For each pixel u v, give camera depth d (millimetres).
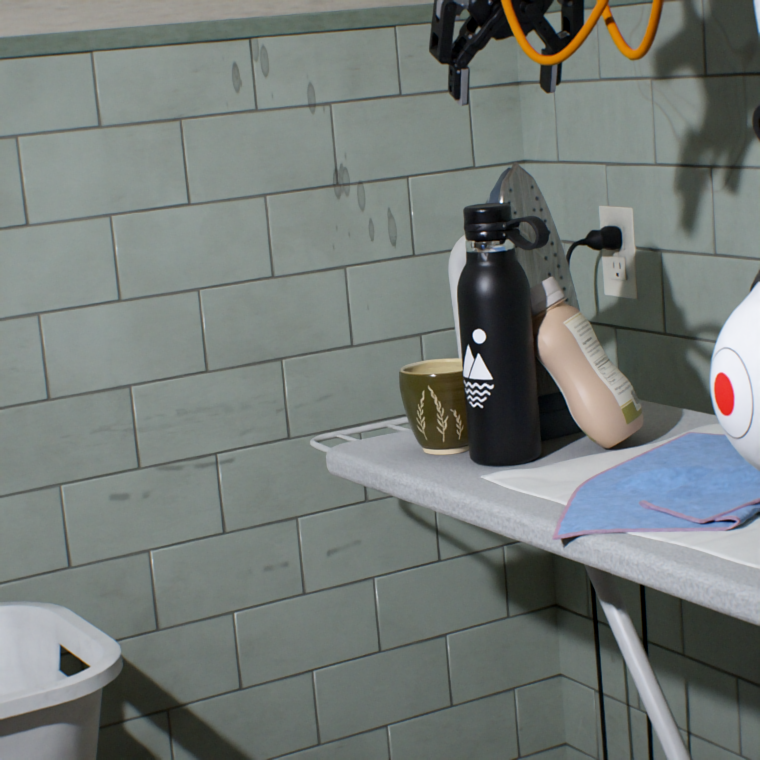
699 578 1403
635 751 2410
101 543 2178
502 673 2491
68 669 2178
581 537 1539
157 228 2162
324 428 2307
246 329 2236
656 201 2172
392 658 2401
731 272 2073
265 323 2248
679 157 2120
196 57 2159
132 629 2212
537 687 2524
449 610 2436
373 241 2308
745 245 2044
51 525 2144
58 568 2155
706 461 1733
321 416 2303
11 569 2126
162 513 2212
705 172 2083
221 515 2252
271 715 2322
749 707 2179
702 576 1401
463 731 2472
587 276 2322
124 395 2168
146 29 2121
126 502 2187
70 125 2094
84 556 2169
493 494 1693
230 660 2283
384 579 2379
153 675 2233
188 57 2154
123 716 2220
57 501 2144
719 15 2017
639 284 2229
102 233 2129
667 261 2173
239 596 2278
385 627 2389
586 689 2489
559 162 2338
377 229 2309
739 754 2214
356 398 2325
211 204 2193
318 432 2306
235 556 2268
